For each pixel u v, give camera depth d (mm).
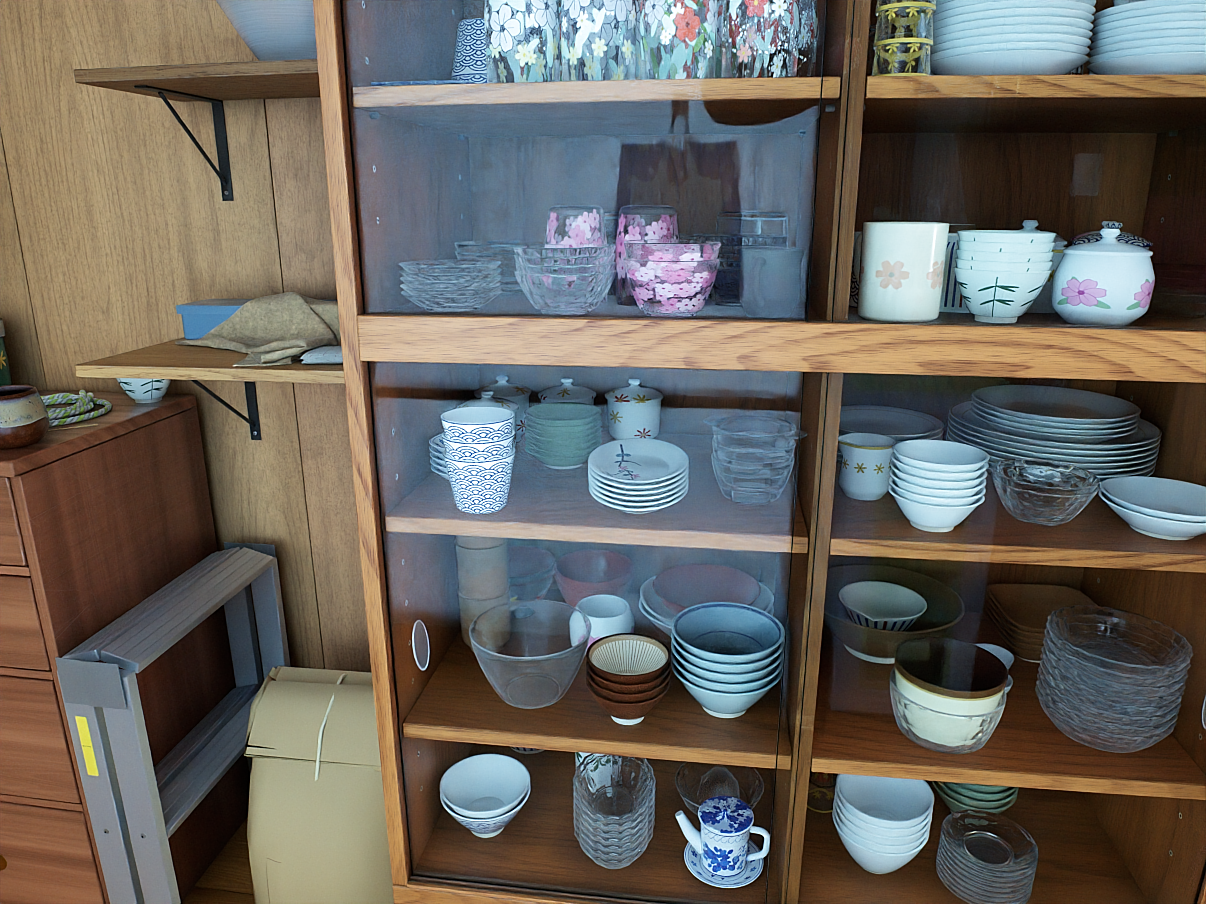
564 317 808
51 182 1302
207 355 1112
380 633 926
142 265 1320
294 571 1441
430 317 814
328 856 1170
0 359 1327
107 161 1279
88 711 1056
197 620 1168
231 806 1489
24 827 1170
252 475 1399
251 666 1439
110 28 1220
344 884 1171
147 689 1252
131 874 1131
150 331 1350
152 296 1333
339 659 1480
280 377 1016
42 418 1058
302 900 1191
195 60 1217
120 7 1210
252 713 1240
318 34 755
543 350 807
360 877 1174
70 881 1187
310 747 1209
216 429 1384
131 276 1328
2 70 1261
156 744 1277
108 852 1122
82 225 1315
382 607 918
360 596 1437
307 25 1007
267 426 1370
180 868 1344
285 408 1356
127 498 1196
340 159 784
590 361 804
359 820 1171
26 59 1251
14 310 1374
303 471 1384
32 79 1259
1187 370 731
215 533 1442
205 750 1268
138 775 1074
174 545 1307
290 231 1271
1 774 1146
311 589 1446
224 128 1237
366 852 1176
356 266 820
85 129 1270
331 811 1168
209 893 1369
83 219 1312
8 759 1136
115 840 1114
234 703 1390
